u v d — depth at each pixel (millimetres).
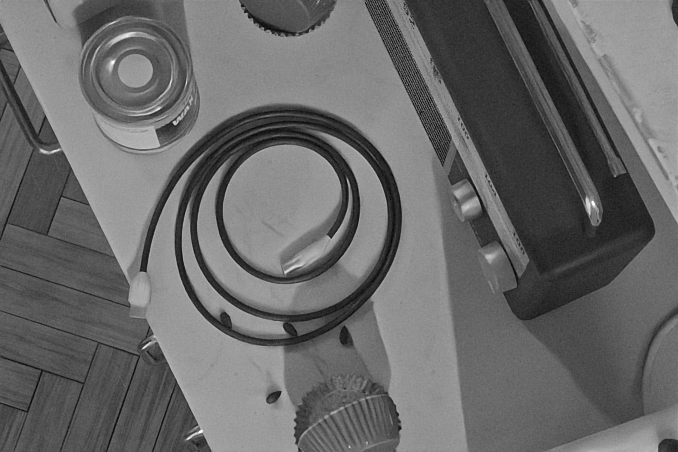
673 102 548
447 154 1069
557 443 1082
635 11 555
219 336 1094
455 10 988
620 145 1127
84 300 1909
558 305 1080
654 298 1104
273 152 1123
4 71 1238
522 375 1091
